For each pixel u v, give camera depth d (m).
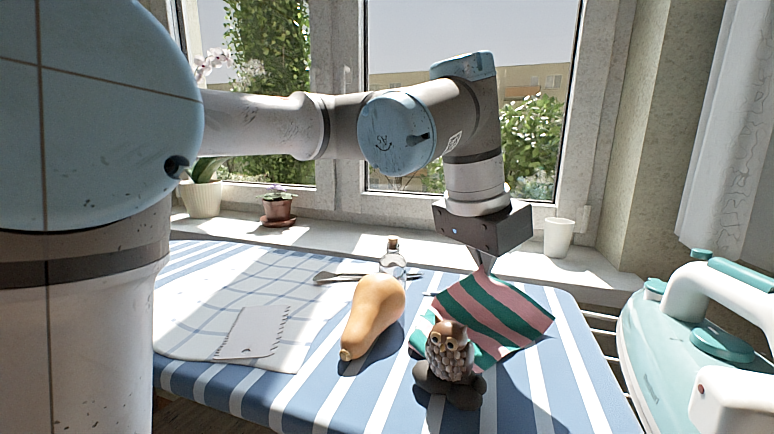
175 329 0.385
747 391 0.198
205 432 0.414
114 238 0.103
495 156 0.309
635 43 0.666
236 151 0.239
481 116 0.278
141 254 0.113
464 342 0.269
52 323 0.097
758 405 0.190
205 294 0.474
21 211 0.078
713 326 0.309
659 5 0.577
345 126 0.272
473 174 0.311
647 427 0.274
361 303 0.363
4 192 0.076
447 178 0.335
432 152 0.230
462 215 0.331
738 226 0.415
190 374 0.314
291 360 0.333
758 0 0.379
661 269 0.627
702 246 0.445
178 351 0.345
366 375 0.315
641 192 0.611
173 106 0.099
